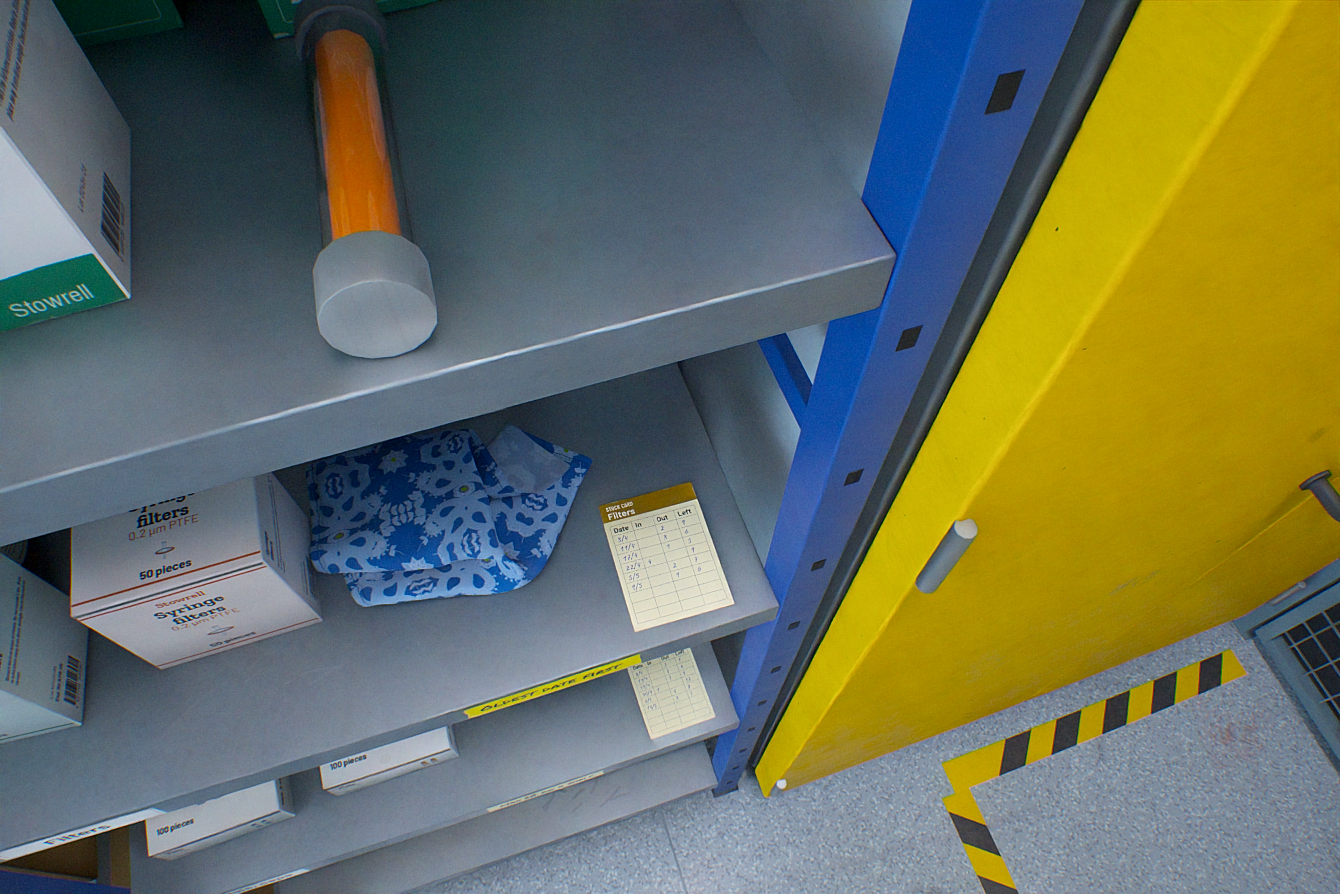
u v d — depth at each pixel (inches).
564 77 14.13
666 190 12.74
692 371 37.36
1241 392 16.97
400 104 13.77
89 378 10.95
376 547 24.43
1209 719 55.74
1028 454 15.81
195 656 23.18
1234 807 52.84
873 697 32.54
